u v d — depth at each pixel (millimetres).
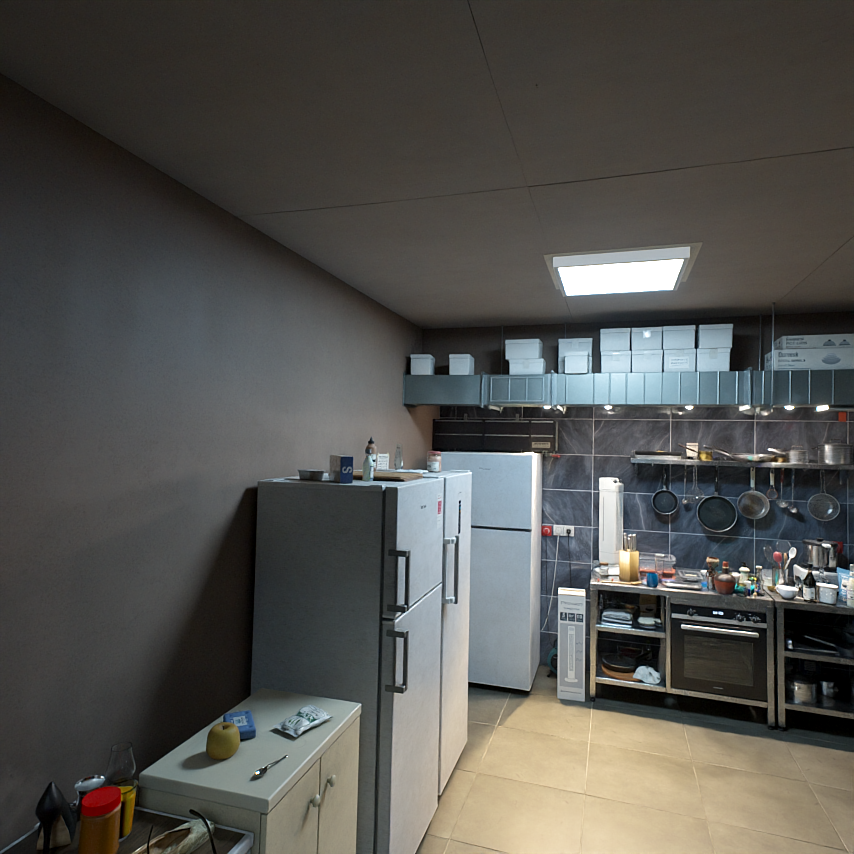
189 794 1710
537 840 2944
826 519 4600
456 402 4507
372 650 2473
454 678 3425
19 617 1666
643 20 1344
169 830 1638
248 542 2667
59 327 1764
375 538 2483
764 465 4487
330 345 3399
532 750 3771
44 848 1497
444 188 2219
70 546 1809
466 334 4895
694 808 3244
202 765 1804
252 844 1624
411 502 2628
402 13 1331
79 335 1827
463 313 4363
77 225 1820
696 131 1801
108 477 1935
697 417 4877
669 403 4091
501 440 5144
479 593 4663
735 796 3370
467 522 3682
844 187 2183
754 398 3941
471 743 3836
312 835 1894
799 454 4454
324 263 3197
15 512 1647
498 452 5187
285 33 1406
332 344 3423
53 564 1758
